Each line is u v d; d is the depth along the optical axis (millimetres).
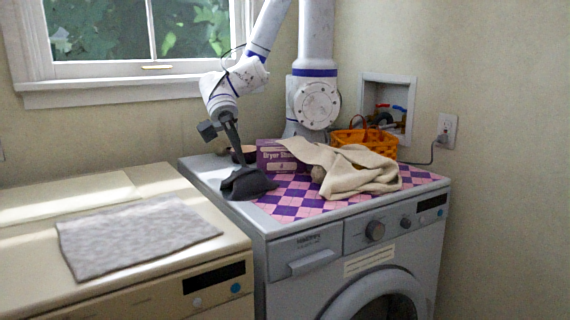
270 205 1002
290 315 967
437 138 1235
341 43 1622
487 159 1147
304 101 1234
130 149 1403
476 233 1218
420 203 1135
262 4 1521
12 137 1202
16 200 1046
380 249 1097
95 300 684
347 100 1647
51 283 688
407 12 1310
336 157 1168
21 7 1128
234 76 1239
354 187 1061
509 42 1042
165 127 1452
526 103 1029
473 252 1238
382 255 1109
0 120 1176
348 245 1010
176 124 1472
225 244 818
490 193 1156
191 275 775
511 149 1082
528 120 1031
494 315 1210
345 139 1373
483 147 1152
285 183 1161
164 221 917
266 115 1677
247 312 888
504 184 1115
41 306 639
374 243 1067
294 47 1667
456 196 1259
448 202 1216
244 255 835
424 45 1273
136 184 1172
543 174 1021
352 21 1545
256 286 954
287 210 972
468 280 1271
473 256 1240
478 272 1234
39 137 1241
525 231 1085
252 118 1643
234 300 858
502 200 1128
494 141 1120
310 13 1188
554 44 952
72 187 1140
